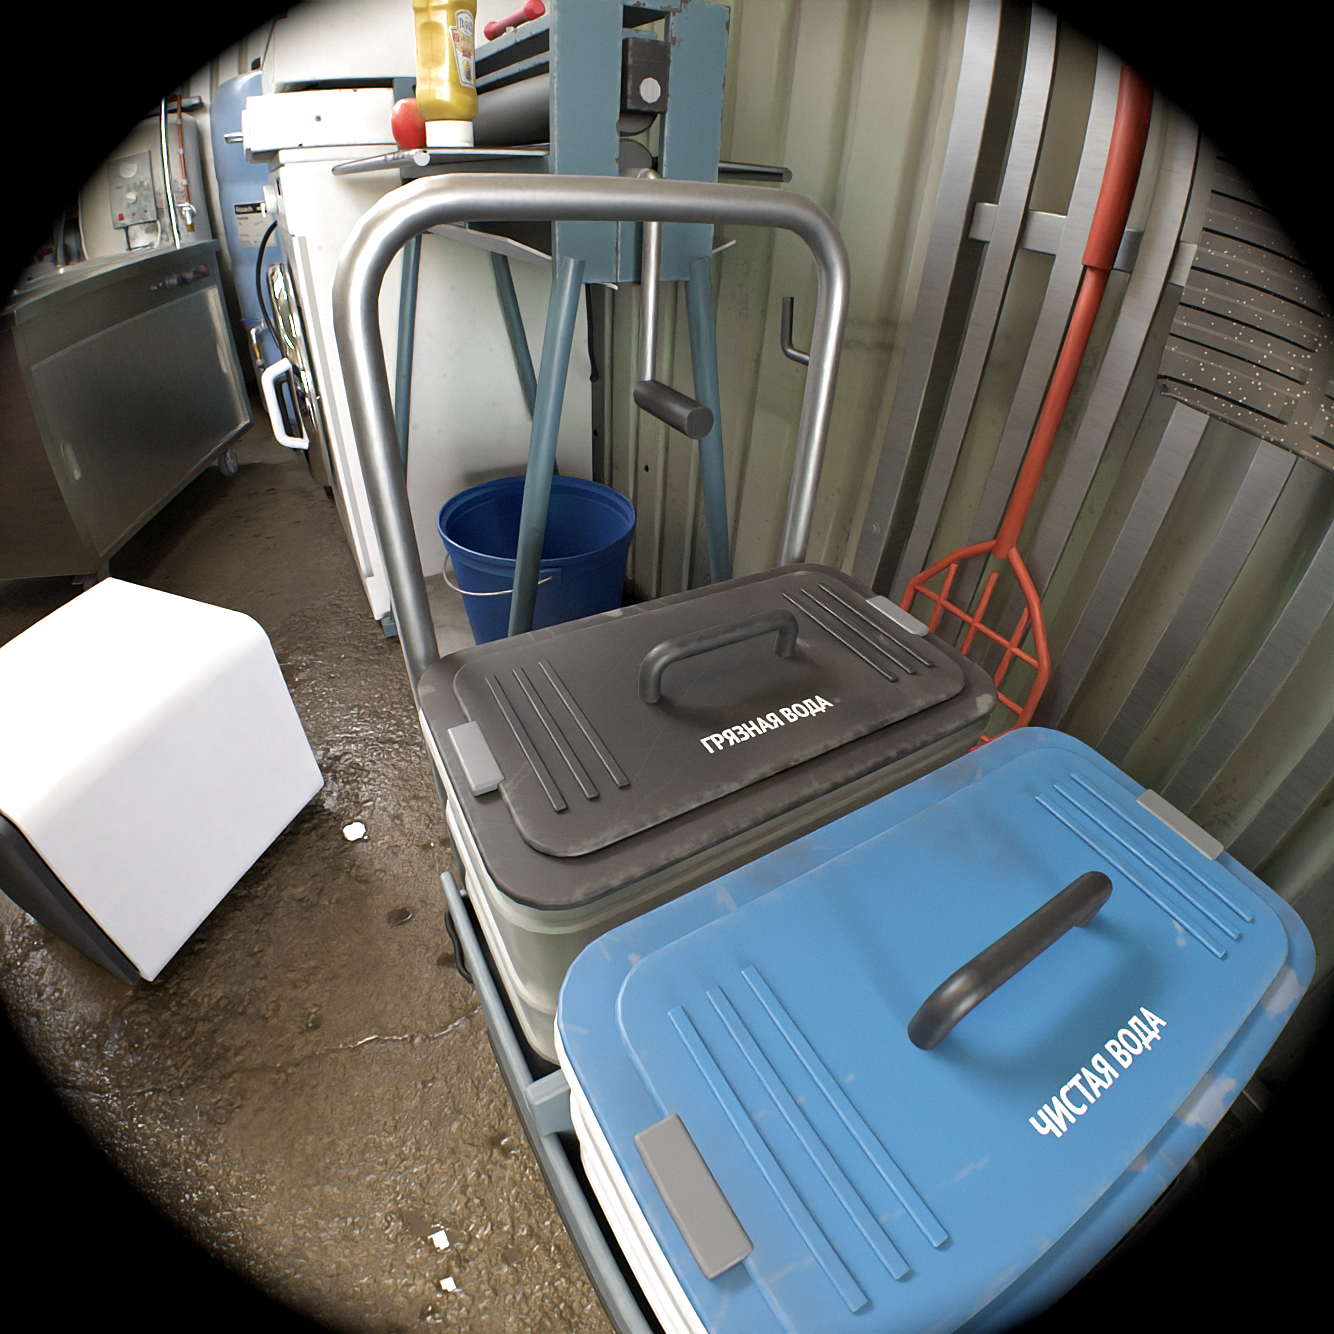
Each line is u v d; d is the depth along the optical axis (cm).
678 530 120.6
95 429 121.9
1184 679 51.2
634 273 54.1
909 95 56.5
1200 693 50.3
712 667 36.4
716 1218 16.6
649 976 22.4
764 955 23.2
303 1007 72.8
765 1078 19.6
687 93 47.4
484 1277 53.4
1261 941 23.7
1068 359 44.6
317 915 82.5
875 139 61.6
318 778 93.1
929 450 63.4
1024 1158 17.8
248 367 256.5
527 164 50.2
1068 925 21.3
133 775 63.0
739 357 91.6
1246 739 47.6
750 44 70.9
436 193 25.5
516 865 26.2
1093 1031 21.1
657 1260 17.3
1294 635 37.6
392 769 103.7
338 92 81.2
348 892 85.7
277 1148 60.3
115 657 69.1
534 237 81.5
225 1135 60.4
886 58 56.8
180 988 72.4
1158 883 26.1
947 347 56.7
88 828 58.5
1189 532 47.9
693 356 61.9
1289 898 46.3
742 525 102.3
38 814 53.1
